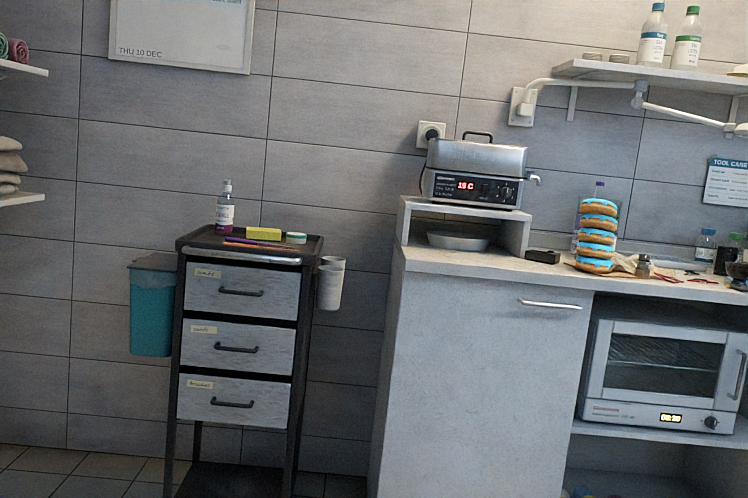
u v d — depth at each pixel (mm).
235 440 2130
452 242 1766
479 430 1632
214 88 1954
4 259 2026
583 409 1676
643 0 1930
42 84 1945
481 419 1628
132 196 2001
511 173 1742
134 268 1618
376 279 2052
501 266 1569
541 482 1657
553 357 1605
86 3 1911
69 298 2048
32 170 1984
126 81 1947
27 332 2064
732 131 1674
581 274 1579
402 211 1801
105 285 2043
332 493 2037
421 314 1583
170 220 2014
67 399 2101
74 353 2077
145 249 2027
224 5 1904
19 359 2077
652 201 2025
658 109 1778
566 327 1593
